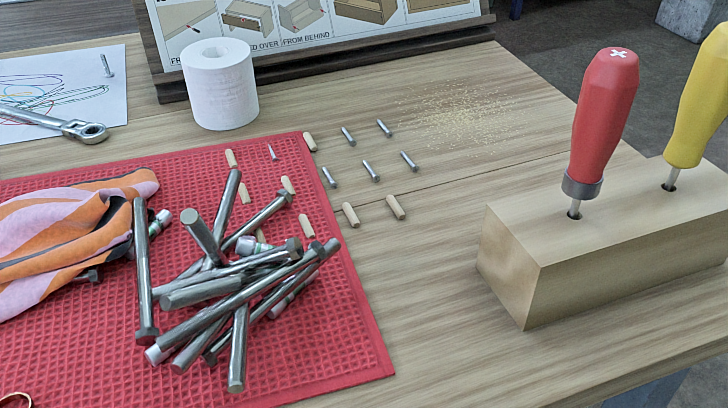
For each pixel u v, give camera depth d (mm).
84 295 456
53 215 473
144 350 417
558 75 2303
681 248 438
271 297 422
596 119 356
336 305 445
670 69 2324
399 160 591
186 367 375
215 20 685
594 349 418
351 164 587
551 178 566
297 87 707
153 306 429
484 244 453
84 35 820
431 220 522
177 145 616
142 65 752
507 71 730
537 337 426
